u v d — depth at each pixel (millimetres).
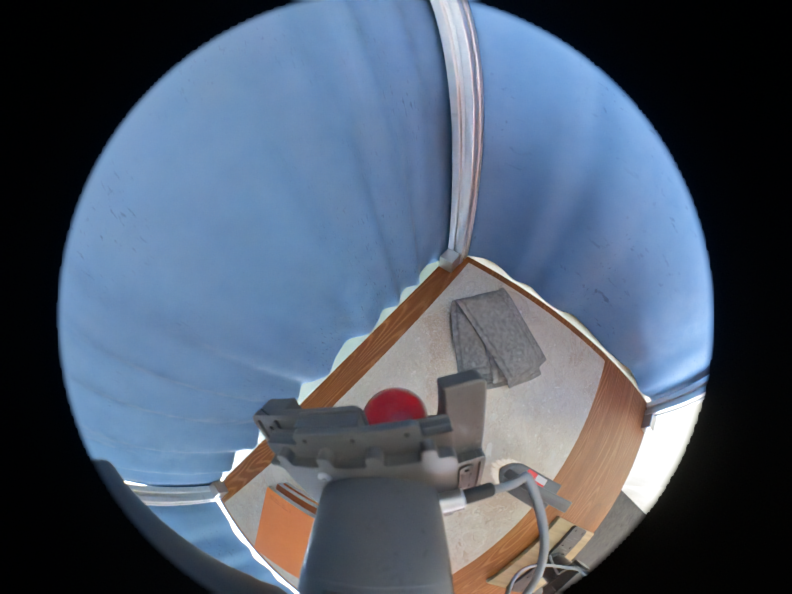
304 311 257
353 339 520
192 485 183
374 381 344
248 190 111
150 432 96
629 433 132
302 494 238
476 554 131
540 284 344
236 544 132
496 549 127
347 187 178
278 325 230
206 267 123
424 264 447
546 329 320
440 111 177
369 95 110
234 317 169
